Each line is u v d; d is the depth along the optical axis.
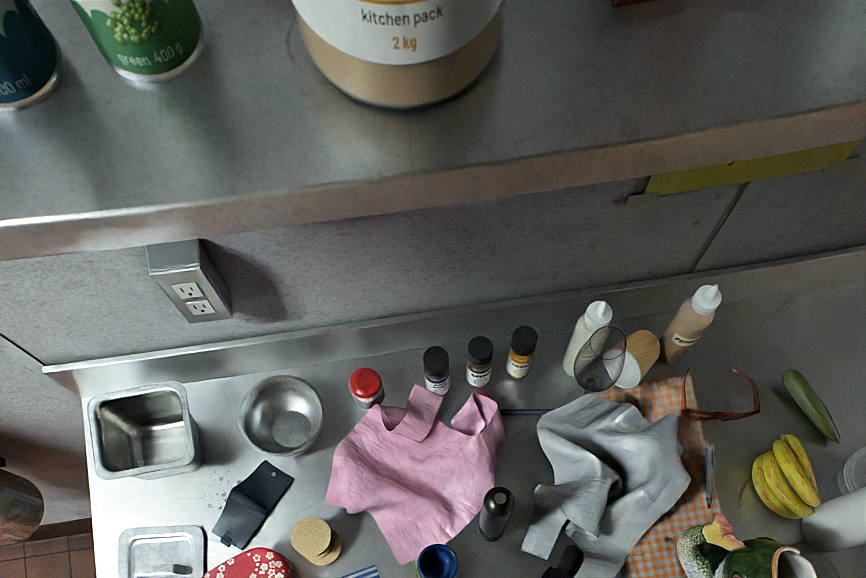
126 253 0.774
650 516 1.019
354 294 0.933
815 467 1.075
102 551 1.043
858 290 1.124
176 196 0.389
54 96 0.398
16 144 0.393
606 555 1.032
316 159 0.394
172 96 0.399
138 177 0.391
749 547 0.856
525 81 0.403
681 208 0.859
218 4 0.409
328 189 0.394
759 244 0.978
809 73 0.405
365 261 0.860
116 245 0.414
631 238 0.906
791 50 0.407
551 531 1.040
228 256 0.806
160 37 0.378
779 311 1.117
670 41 0.408
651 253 0.952
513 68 0.404
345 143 0.396
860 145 0.804
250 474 1.045
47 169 0.391
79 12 0.370
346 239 0.810
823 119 0.408
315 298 0.927
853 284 1.126
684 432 1.081
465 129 0.398
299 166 0.393
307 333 0.997
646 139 0.398
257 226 0.415
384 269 0.884
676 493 0.993
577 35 0.408
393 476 1.046
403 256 0.863
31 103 0.395
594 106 0.401
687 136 0.400
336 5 0.340
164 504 1.055
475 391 1.090
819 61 0.406
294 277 0.870
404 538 1.047
